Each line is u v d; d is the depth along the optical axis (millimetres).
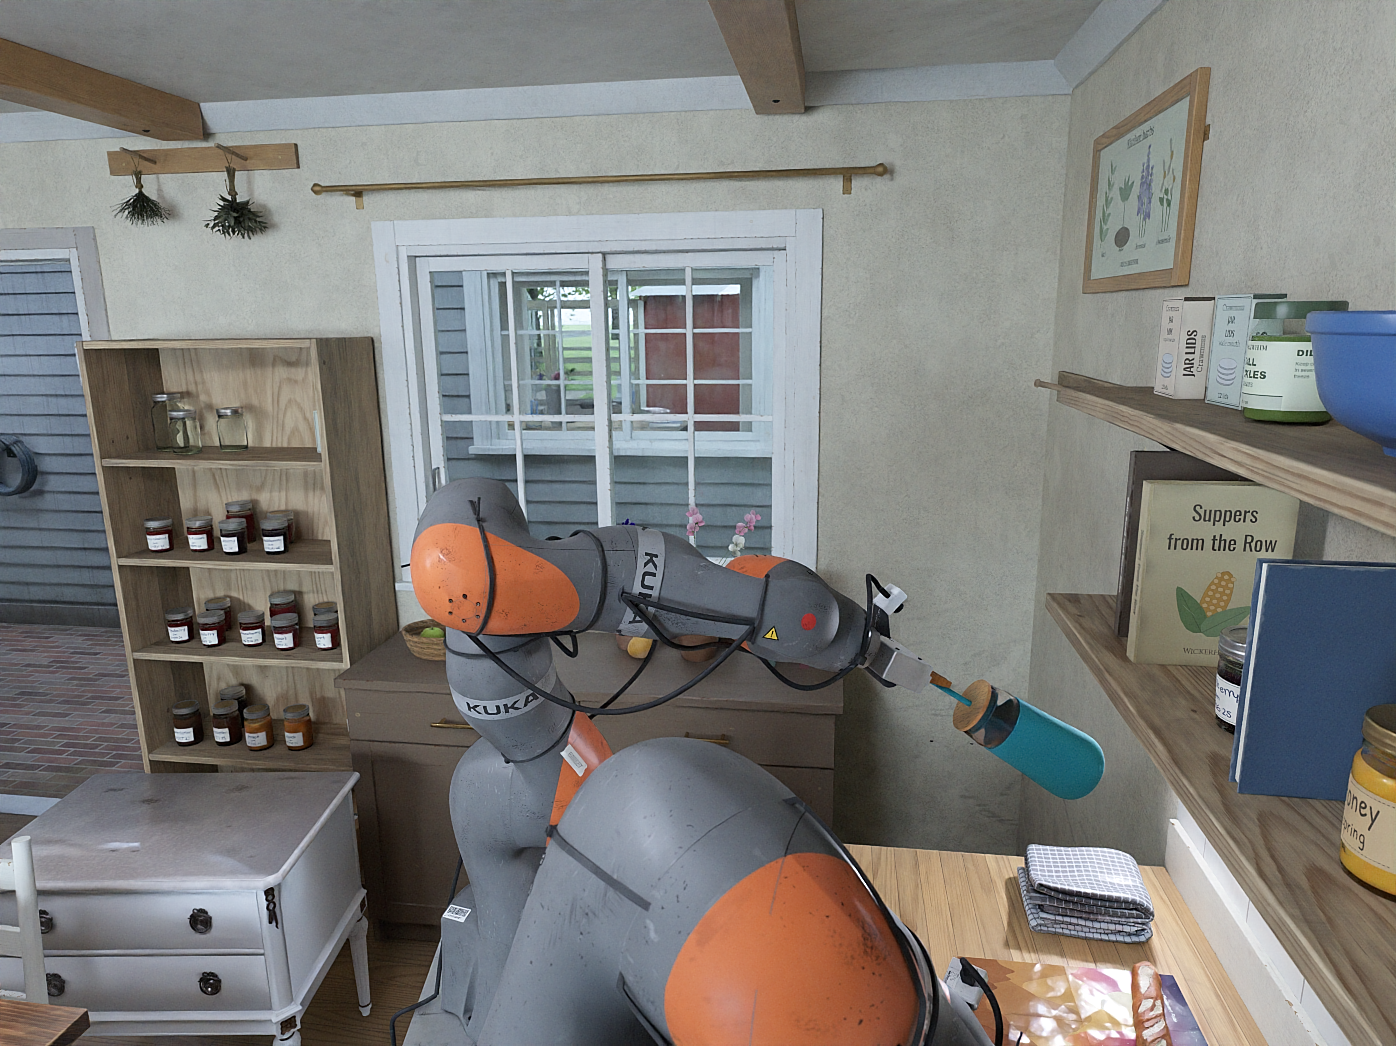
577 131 2520
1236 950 1236
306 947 2031
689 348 2692
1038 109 2337
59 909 1876
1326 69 1087
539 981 480
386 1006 2439
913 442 2571
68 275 5032
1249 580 1070
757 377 4652
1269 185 1227
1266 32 1245
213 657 2705
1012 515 2575
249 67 2240
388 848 2600
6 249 2844
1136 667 1100
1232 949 1249
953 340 2494
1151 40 1716
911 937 615
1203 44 1465
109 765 3786
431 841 2573
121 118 2333
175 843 1981
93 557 5408
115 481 2667
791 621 1076
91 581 5442
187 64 2207
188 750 2841
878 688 2749
